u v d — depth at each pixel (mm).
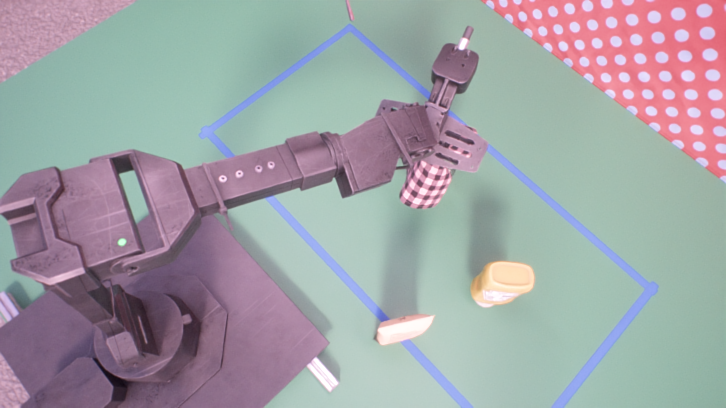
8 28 1961
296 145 444
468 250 839
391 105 611
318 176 441
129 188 865
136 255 365
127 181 870
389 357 767
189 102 937
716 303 815
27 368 722
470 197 877
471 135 587
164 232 374
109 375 685
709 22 738
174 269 785
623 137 934
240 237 836
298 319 760
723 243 857
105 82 949
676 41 796
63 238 350
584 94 970
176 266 787
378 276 817
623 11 830
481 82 974
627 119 950
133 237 363
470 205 871
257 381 724
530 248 843
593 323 797
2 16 1984
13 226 363
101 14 2002
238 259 794
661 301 814
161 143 901
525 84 975
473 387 754
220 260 793
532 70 989
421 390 750
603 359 775
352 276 815
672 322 801
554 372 766
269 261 821
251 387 720
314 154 442
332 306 795
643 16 809
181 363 696
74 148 892
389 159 466
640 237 857
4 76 1873
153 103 934
